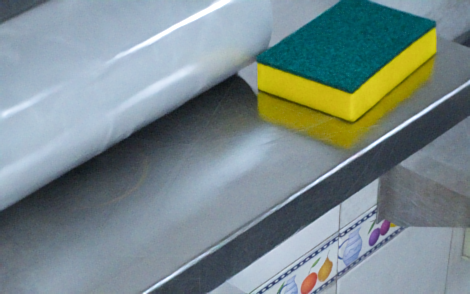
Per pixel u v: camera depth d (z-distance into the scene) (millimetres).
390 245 1437
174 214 619
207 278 601
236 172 652
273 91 720
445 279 1605
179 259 587
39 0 830
